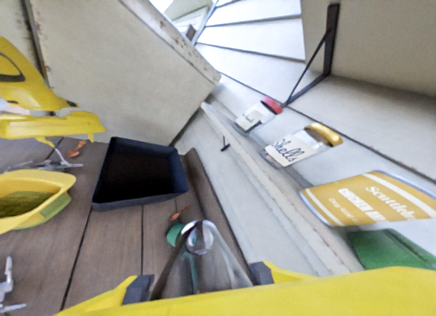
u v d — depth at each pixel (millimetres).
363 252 132
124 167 405
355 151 242
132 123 624
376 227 202
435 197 103
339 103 271
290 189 179
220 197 487
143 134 719
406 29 147
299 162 302
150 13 321
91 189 324
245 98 491
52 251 220
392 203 117
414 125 197
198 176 574
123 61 393
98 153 410
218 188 507
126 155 441
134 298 52
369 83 247
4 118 249
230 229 402
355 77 248
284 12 424
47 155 321
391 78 203
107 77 419
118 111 543
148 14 321
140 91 493
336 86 283
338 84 282
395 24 150
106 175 351
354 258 123
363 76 235
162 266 297
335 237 137
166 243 338
